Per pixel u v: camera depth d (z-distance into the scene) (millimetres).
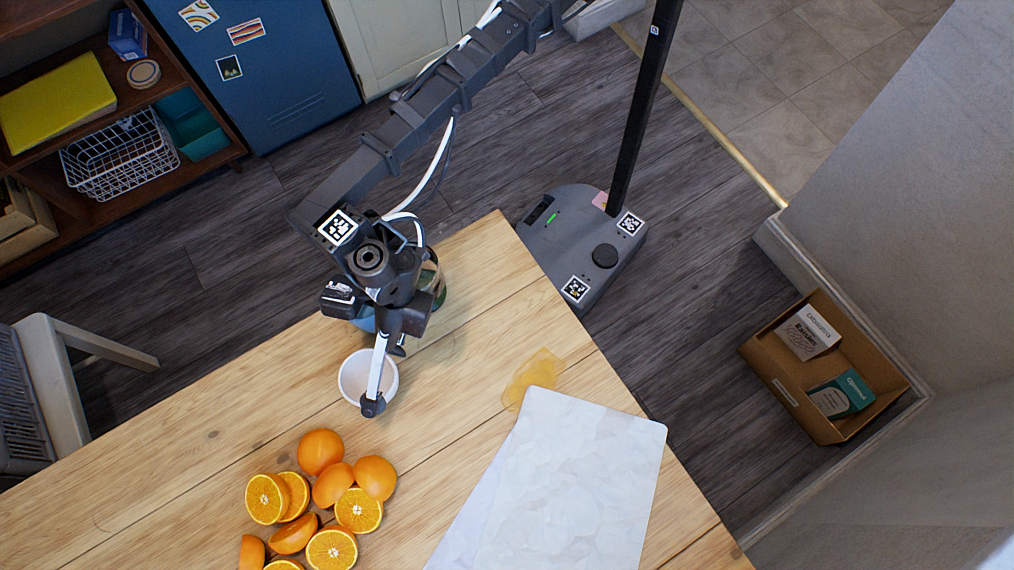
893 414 1553
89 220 1743
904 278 1386
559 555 831
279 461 892
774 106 2021
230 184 1952
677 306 1750
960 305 1281
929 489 988
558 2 720
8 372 1186
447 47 1984
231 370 948
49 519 865
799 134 1974
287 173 1963
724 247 1820
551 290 989
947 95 1062
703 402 1640
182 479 884
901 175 1243
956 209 1168
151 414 924
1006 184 1050
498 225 1038
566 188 1730
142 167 1828
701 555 828
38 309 1795
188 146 1759
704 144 1967
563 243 1661
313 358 953
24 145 1452
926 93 1097
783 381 1552
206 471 888
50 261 1859
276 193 1934
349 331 969
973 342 1300
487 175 1940
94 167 1833
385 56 1869
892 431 1457
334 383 936
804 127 1985
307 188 1938
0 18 1214
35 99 1508
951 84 1045
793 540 1206
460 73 672
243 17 1484
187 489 879
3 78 1571
